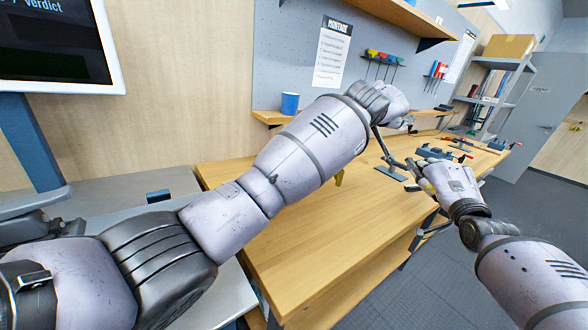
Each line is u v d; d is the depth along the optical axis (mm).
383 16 1039
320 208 712
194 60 694
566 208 3022
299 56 906
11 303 123
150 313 186
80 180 632
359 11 987
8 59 405
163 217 252
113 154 678
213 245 254
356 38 1052
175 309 223
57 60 442
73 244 171
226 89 798
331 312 1051
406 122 639
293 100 864
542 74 3112
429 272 1632
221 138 878
